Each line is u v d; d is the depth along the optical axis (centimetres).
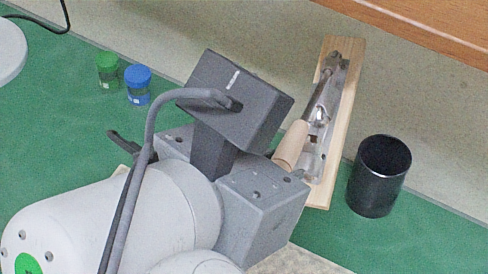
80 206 40.1
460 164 93.0
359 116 96.3
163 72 112.1
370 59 88.0
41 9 117.0
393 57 85.9
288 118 104.3
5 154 99.0
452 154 92.4
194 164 49.7
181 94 43.7
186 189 46.0
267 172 53.0
